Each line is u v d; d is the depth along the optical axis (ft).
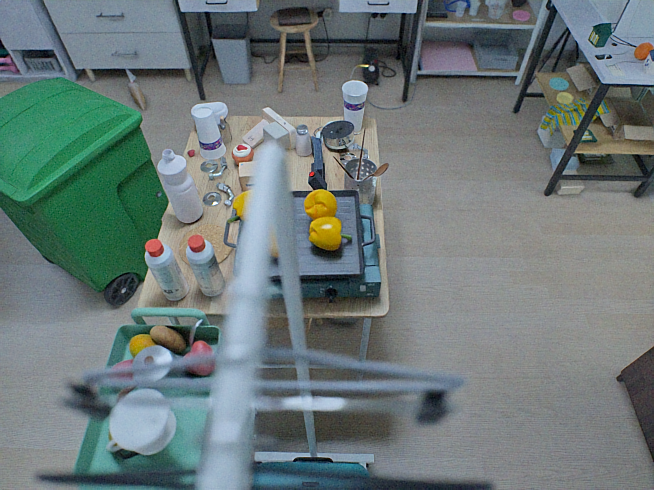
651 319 6.579
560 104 8.058
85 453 3.285
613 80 6.123
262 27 10.416
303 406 1.230
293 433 5.620
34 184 4.704
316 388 1.577
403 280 6.992
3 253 7.287
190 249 3.624
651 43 6.239
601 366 6.144
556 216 7.789
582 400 5.863
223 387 0.937
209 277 3.845
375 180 4.499
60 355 6.227
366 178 4.531
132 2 8.639
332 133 5.173
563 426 5.664
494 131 9.165
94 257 5.808
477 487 1.291
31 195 4.634
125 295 6.704
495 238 7.493
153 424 3.163
